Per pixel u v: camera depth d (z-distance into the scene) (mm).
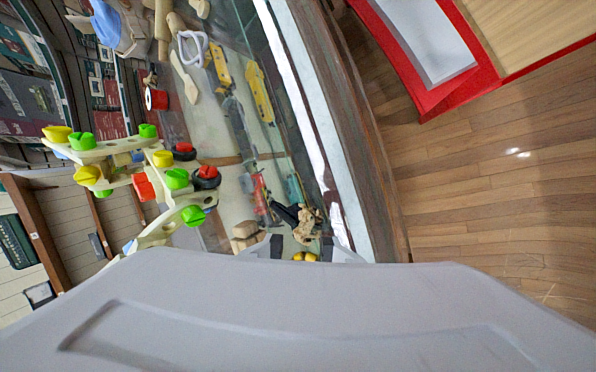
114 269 56
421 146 787
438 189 783
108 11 243
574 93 429
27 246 695
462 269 63
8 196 729
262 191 501
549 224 518
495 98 545
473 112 614
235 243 213
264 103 620
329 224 849
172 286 53
